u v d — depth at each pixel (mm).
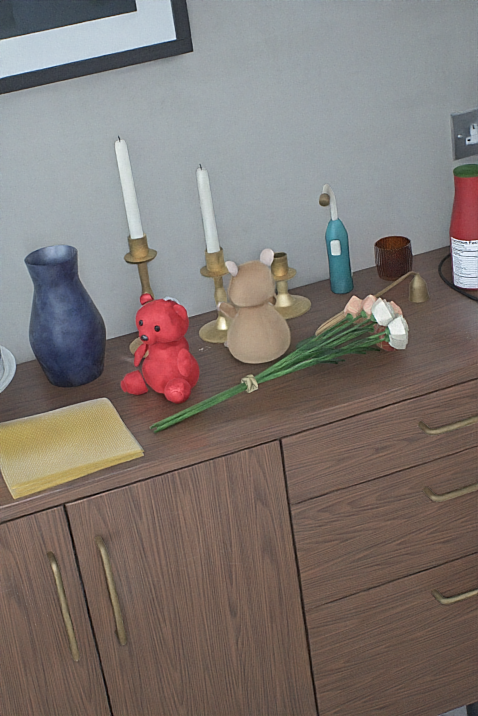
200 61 2196
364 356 2126
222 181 2292
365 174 2381
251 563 2055
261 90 2252
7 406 2142
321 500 2054
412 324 2206
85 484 1900
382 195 2409
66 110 2152
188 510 1978
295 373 2107
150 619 2031
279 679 2164
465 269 2273
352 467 2049
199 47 2187
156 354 2072
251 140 2281
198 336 2278
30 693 2009
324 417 1995
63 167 2187
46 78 2089
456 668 2290
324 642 2166
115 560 1968
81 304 2119
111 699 2065
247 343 2124
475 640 2279
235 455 1968
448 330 2168
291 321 2281
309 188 2354
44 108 2138
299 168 2332
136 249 2175
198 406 2011
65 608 1924
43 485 1900
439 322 2199
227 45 2201
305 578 2102
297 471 2017
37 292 2113
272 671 2153
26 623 1958
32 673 1996
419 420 2058
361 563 2129
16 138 2142
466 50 2354
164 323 2030
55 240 2231
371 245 2442
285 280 2281
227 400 2057
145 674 2068
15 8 2040
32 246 2221
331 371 2096
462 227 2243
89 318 2127
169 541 1988
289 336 2164
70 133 2169
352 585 2140
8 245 2207
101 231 2253
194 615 2056
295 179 2338
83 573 1958
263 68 2238
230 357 2189
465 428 2095
